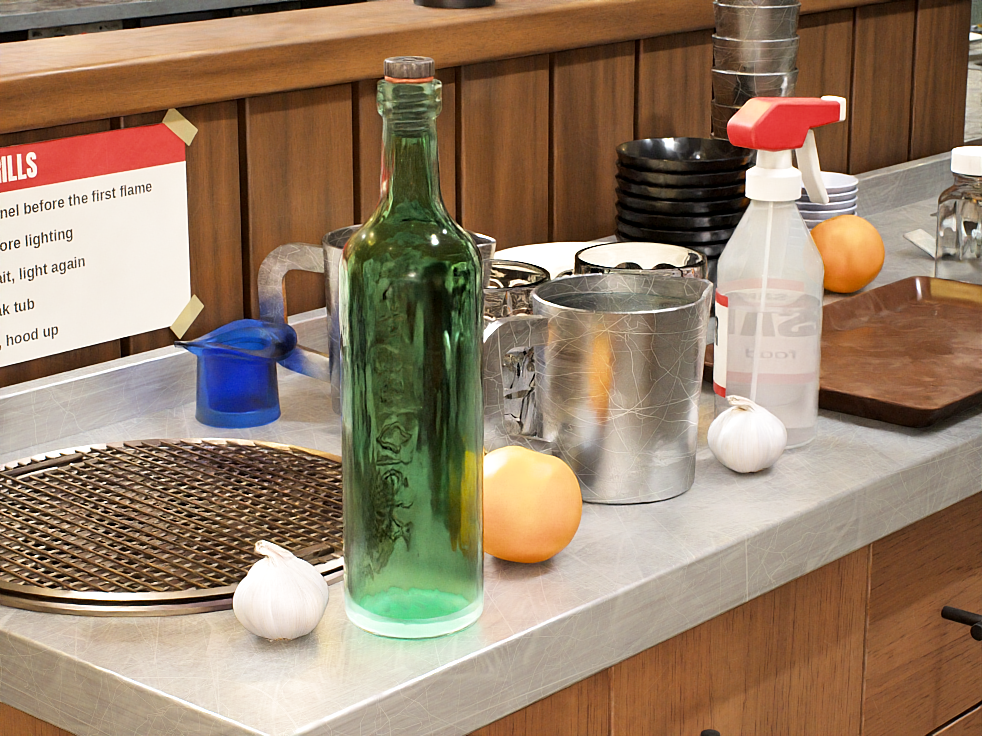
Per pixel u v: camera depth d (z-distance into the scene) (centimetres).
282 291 160.4
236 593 118.2
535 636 120.7
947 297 190.3
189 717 110.8
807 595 145.3
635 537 134.5
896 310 187.5
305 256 159.2
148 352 160.7
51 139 153.4
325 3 633.3
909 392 163.4
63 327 156.7
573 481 128.8
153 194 160.8
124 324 160.9
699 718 138.1
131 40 166.0
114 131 157.1
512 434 140.6
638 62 201.9
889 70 233.9
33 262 153.7
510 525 126.7
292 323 169.2
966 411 160.4
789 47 191.2
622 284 147.0
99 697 115.6
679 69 206.2
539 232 195.0
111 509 136.3
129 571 127.2
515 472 127.3
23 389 151.3
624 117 201.2
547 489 127.1
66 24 564.3
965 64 245.6
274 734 107.4
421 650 117.5
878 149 235.0
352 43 172.0
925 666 159.3
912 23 235.7
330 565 126.8
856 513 144.3
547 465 127.9
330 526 133.2
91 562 127.3
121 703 114.4
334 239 160.1
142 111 157.7
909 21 235.2
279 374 169.0
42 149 152.7
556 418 140.5
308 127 171.6
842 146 229.6
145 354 160.2
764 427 145.0
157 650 117.5
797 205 201.7
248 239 169.3
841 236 192.6
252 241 169.3
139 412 159.1
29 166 152.1
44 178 153.2
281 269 159.9
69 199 155.1
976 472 155.8
